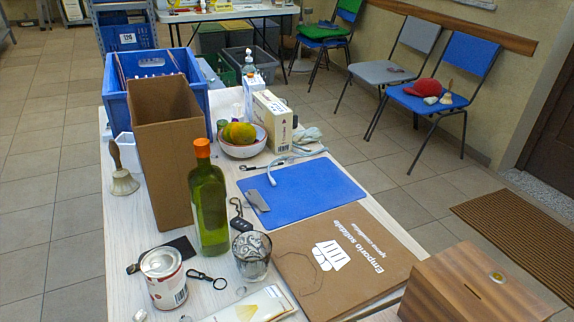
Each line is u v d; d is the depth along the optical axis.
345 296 0.729
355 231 0.883
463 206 2.135
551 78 2.116
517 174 2.437
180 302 0.707
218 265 0.802
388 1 3.011
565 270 1.763
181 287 0.693
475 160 2.564
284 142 1.163
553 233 1.971
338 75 3.891
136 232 0.878
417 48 2.728
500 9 2.170
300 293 0.730
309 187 1.037
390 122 3.017
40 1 4.811
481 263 0.635
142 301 0.722
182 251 0.822
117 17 2.925
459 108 2.303
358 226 0.897
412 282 0.641
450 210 2.112
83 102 3.181
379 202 2.158
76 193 2.155
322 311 0.700
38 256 1.756
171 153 0.771
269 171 1.083
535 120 2.296
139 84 0.921
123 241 0.853
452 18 2.476
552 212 2.124
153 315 0.698
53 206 2.056
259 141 1.117
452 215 2.080
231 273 0.785
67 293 1.592
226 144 1.103
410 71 2.765
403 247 0.843
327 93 3.483
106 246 0.839
